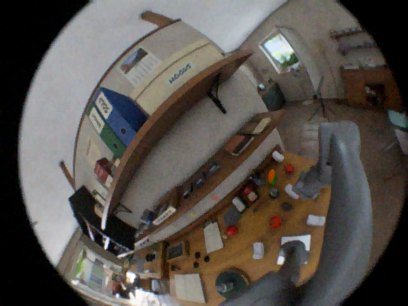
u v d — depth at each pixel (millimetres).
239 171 599
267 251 246
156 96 196
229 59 190
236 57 191
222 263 305
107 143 175
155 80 179
